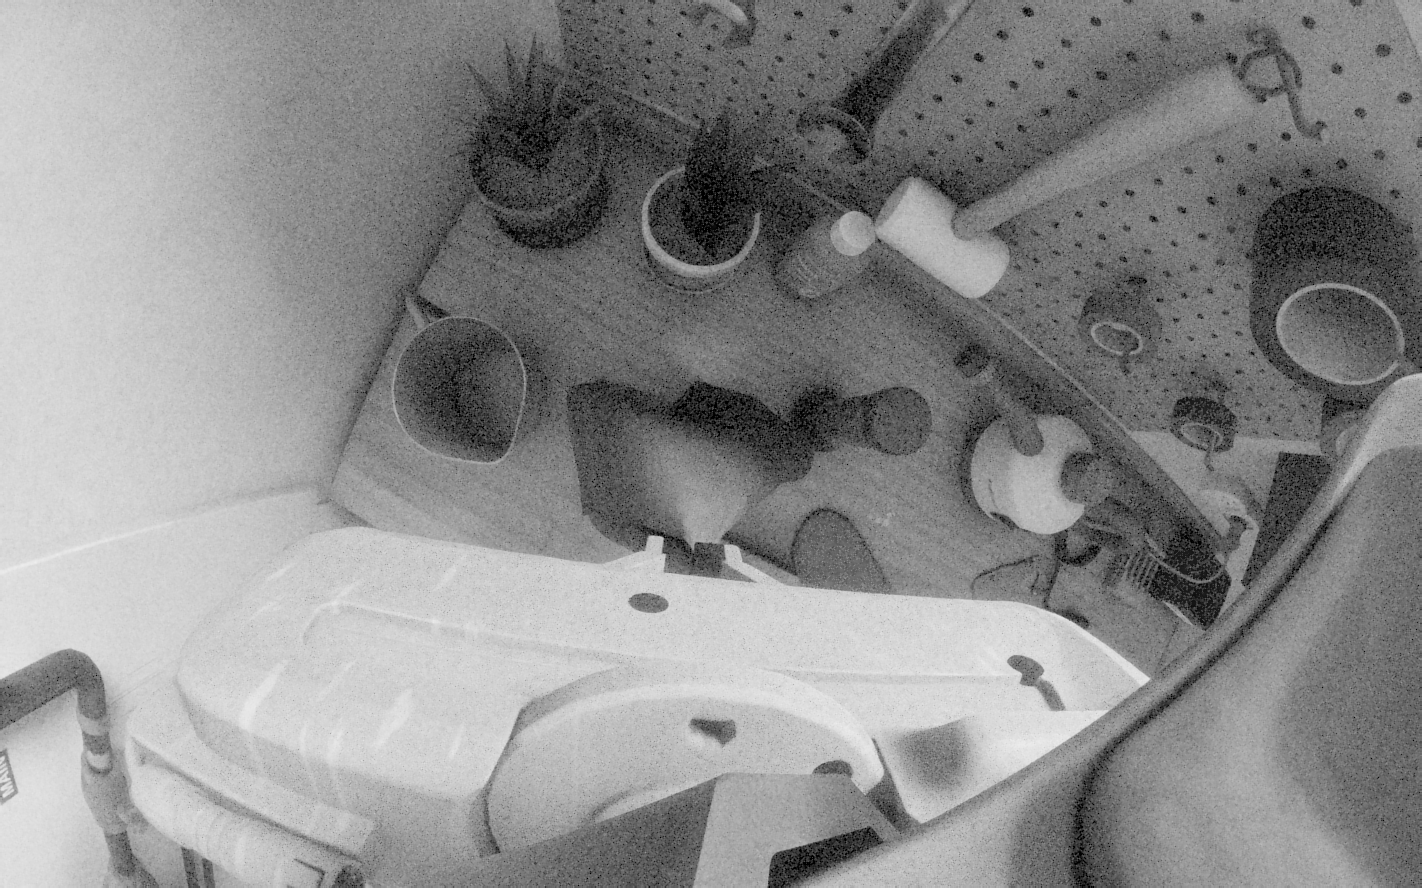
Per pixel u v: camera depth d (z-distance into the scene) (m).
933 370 0.564
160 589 0.255
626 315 0.511
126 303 0.163
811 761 0.063
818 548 0.553
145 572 0.233
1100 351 0.329
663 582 0.116
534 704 0.067
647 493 0.225
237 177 0.205
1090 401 0.546
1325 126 0.086
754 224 0.427
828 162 0.386
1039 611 0.121
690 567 0.158
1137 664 0.674
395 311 0.499
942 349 0.563
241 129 0.184
